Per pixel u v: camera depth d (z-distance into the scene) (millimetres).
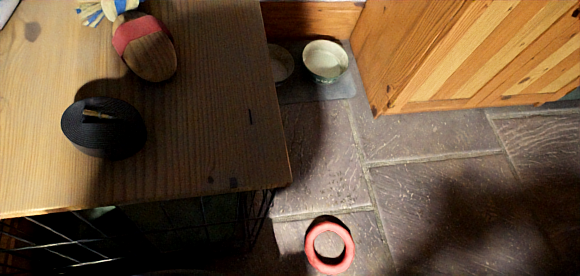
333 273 1010
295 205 1106
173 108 487
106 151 418
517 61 1045
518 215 1199
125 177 436
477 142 1311
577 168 1322
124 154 436
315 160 1184
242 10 586
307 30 1368
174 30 548
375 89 1260
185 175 447
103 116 429
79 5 545
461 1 812
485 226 1163
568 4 856
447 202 1184
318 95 1300
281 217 1087
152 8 562
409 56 1035
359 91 1342
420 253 1093
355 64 1400
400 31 1071
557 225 1206
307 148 1201
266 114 503
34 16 524
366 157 1218
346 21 1357
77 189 422
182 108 489
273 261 1024
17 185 414
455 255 1105
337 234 1084
